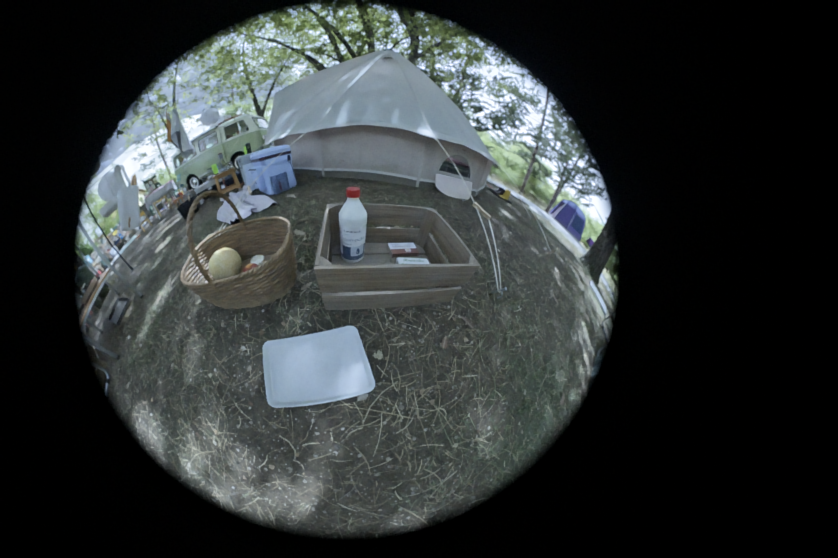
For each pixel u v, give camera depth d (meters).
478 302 0.404
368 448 0.171
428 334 0.354
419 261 0.483
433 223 0.479
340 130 0.987
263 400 0.239
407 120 0.783
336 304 0.388
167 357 0.238
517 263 0.532
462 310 0.392
